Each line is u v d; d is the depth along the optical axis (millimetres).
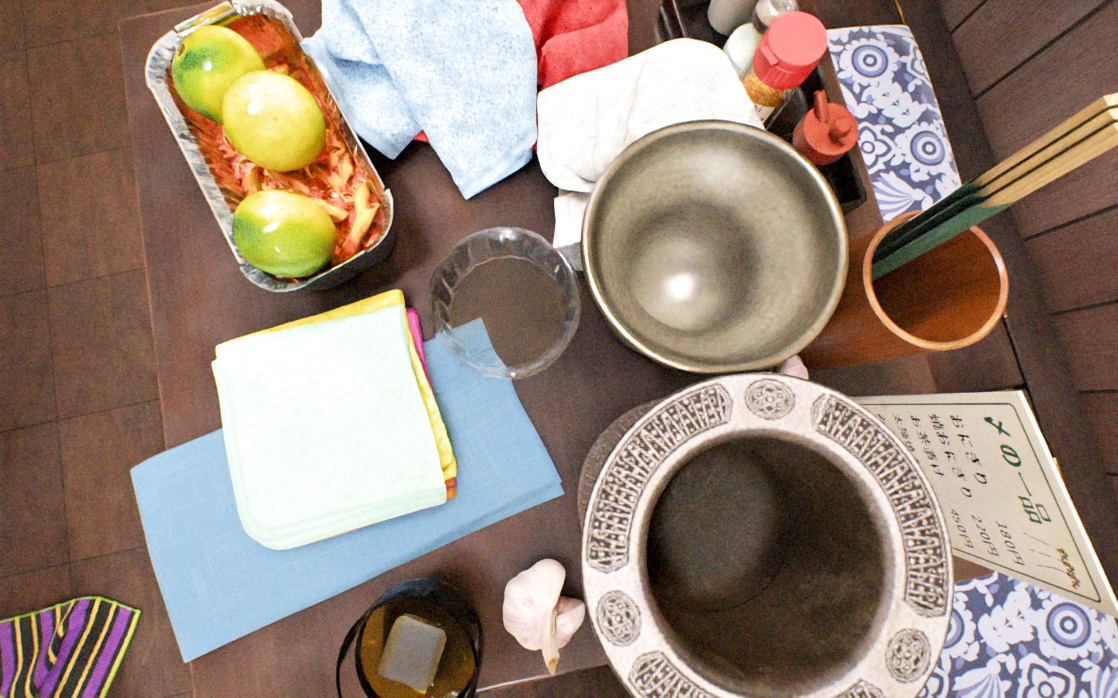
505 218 403
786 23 318
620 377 386
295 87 325
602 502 239
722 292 349
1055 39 599
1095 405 638
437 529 367
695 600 336
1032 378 656
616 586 233
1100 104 180
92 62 1186
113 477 1058
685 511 357
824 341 328
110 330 1100
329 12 360
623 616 231
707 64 339
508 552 368
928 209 253
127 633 1013
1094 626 583
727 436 245
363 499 350
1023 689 574
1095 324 619
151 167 408
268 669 358
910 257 288
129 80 419
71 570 1033
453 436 376
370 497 350
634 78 339
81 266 1119
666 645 230
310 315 392
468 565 367
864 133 666
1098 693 573
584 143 367
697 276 367
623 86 348
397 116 382
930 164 659
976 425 259
